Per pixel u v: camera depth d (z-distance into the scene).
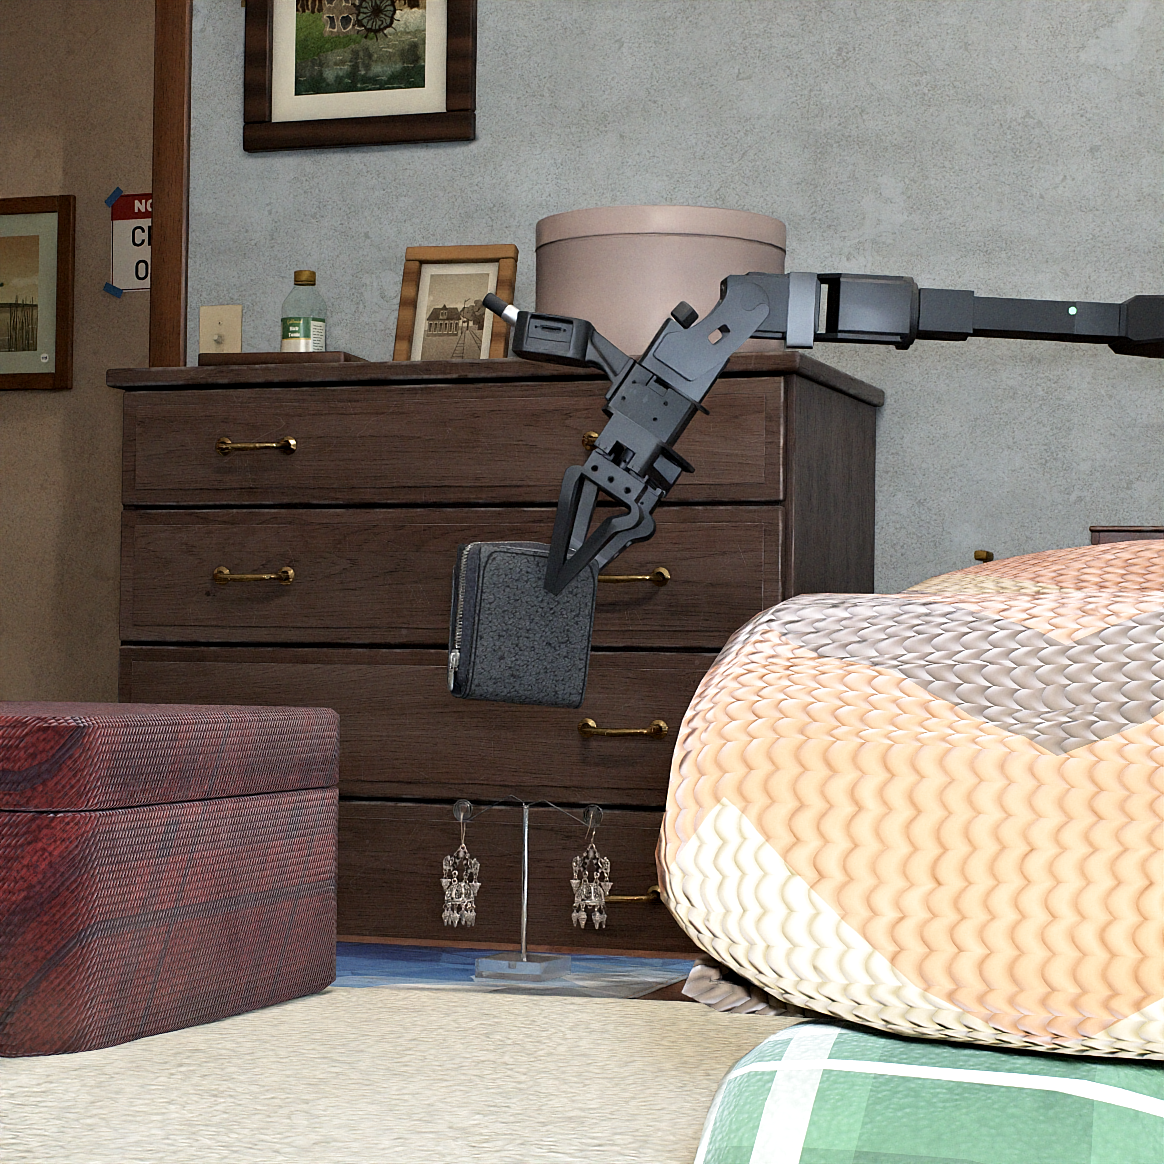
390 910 3.236
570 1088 1.097
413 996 1.380
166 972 1.217
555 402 3.184
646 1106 1.046
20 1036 1.140
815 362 3.151
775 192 3.590
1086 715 0.523
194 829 1.243
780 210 3.587
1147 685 0.528
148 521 3.364
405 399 3.251
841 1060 0.545
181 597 3.343
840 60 3.565
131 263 5.349
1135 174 3.430
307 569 3.286
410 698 3.235
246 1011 1.304
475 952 1.940
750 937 0.520
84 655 5.360
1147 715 0.520
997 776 0.513
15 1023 1.140
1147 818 0.499
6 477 5.432
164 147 3.889
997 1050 0.545
